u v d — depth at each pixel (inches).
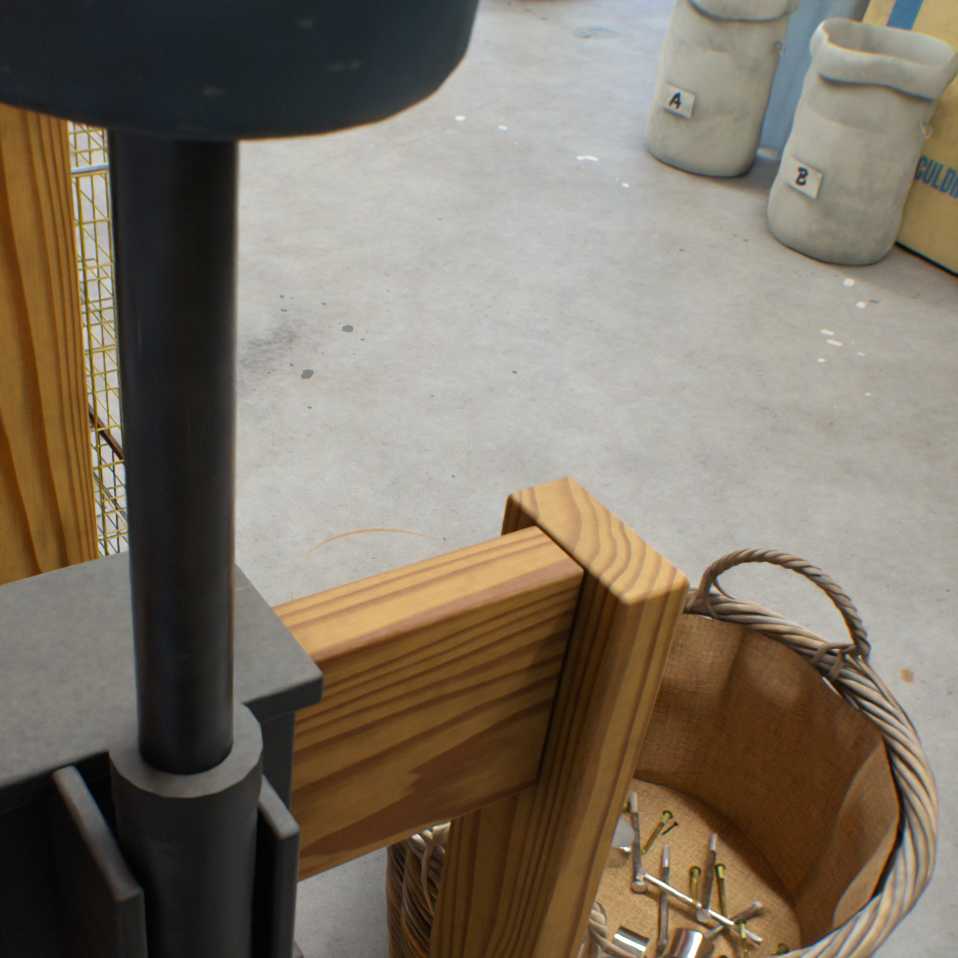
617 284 101.04
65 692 18.51
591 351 92.61
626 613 22.04
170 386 12.16
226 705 15.26
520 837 27.27
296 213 107.52
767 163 122.47
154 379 12.15
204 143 10.79
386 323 93.96
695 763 58.44
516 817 27.18
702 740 57.62
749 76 112.65
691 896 55.17
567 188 114.99
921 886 43.54
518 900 28.13
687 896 54.17
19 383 38.40
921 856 44.18
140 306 11.72
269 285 97.39
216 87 8.37
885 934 41.91
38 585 20.27
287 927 18.20
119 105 8.54
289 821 17.06
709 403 88.07
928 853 44.44
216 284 11.67
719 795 58.15
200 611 14.00
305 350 90.27
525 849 27.23
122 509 50.00
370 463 80.09
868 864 47.19
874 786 48.83
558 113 129.40
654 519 77.37
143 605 14.08
